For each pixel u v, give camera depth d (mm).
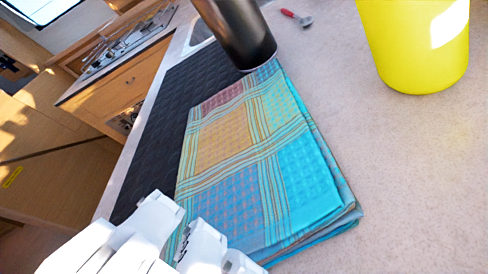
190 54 593
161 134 371
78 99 988
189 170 255
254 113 276
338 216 156
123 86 1000
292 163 203
